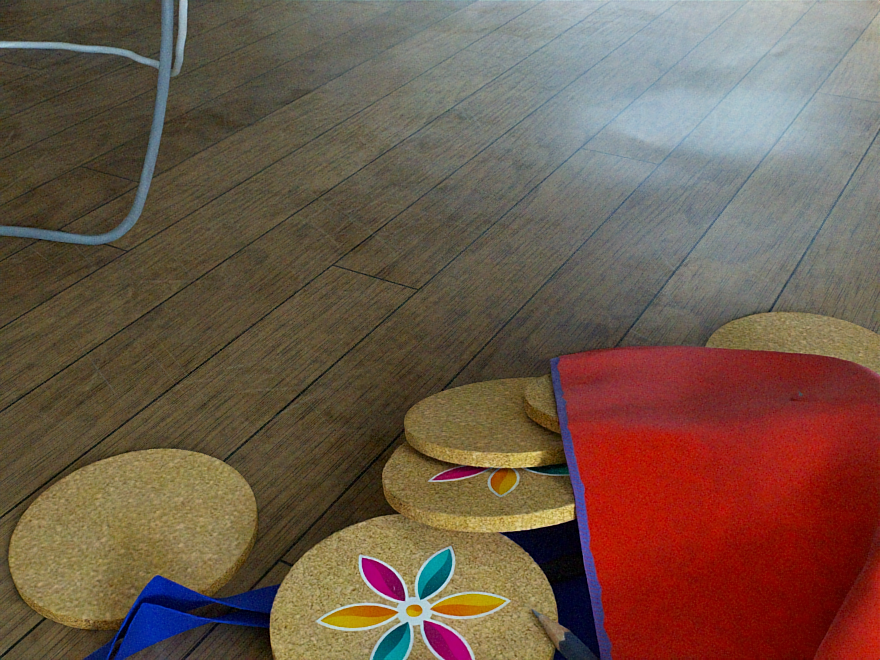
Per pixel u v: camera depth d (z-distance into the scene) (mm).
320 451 469
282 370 520
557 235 629
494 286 582
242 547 412
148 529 421
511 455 391
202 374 519
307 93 828
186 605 386
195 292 583
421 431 420
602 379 433
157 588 373
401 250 617
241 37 944
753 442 371
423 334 544
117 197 683
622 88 823
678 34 927
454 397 460
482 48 907
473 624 351
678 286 578
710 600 338
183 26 755
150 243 630
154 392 507
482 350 531
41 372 523
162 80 560
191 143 752
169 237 636
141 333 550
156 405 499
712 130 753
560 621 375
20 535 420
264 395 504
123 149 746
